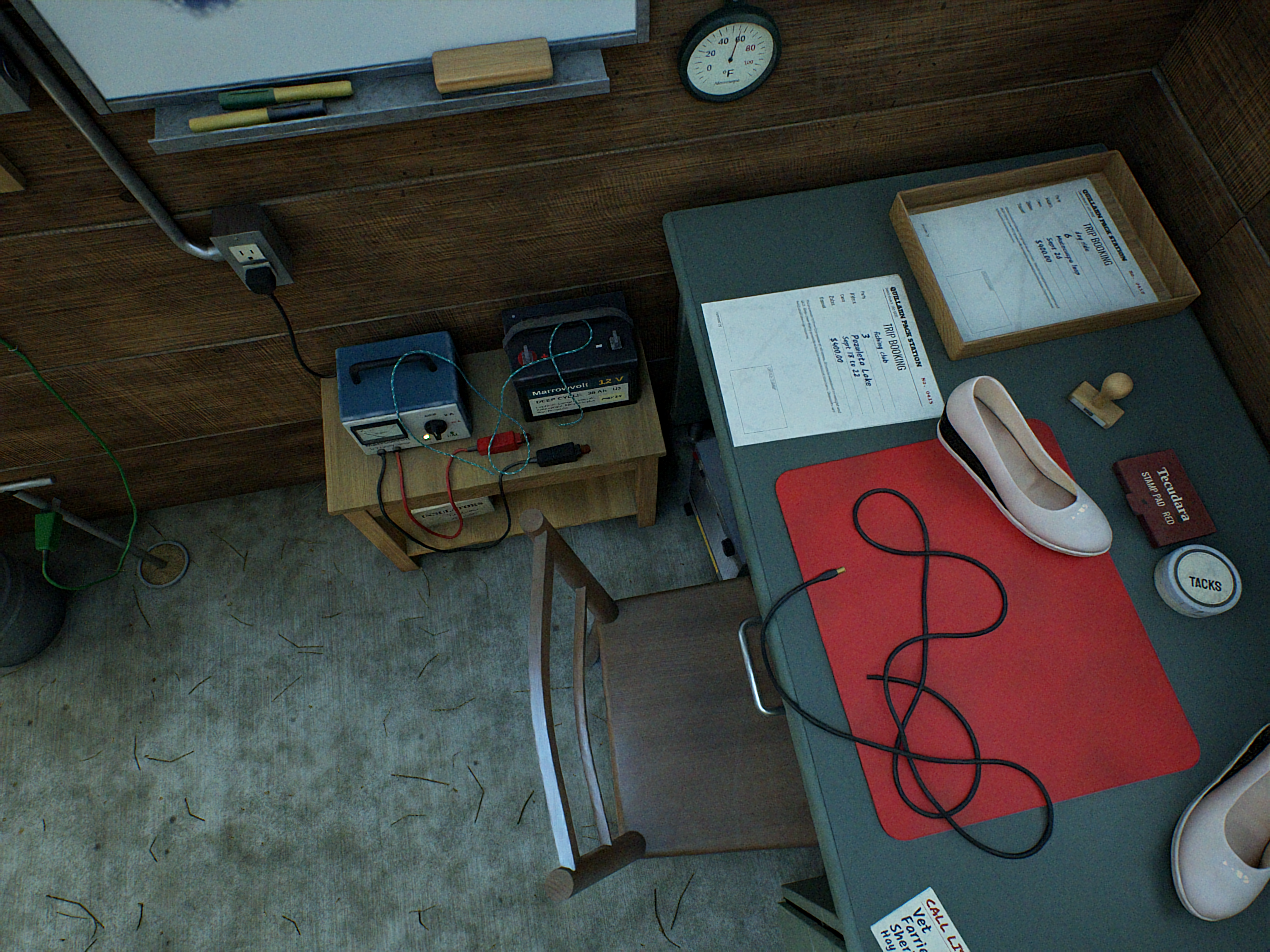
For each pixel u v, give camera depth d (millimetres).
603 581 1732
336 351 1303
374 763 1593
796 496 1002
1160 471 1005
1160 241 1113
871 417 1047
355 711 1629
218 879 1516
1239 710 915
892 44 1009
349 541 1761
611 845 929
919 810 864
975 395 992
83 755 1595
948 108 1131
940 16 985
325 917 1494
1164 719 907
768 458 1025
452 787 1577
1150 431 1043
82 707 1629
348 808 1562
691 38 929
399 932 1485
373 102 879
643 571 1741
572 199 1146
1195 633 947
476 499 1594
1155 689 919
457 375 1319
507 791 1575
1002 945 827
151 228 1047
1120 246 1138
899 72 1052
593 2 863
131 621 1693
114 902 1501
